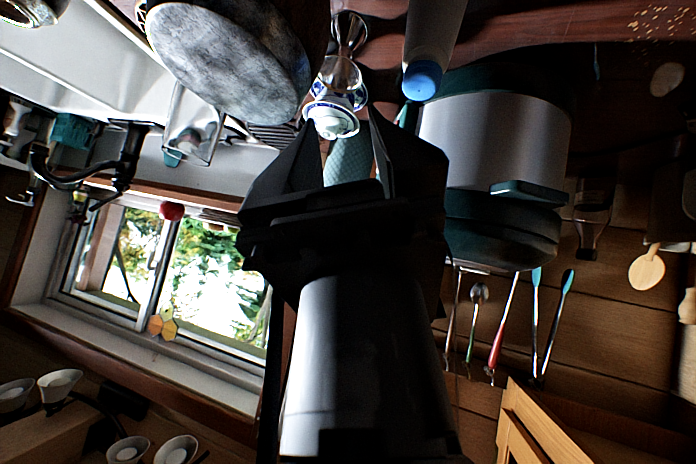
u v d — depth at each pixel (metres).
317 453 0.055
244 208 0.090
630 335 0.494
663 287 0.492
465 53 0.299
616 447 0.417
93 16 0.609
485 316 0.560
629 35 0.241
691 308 0.420
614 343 0.498
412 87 0.232
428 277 0.096
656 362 0.479
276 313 0.106
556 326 0.491
